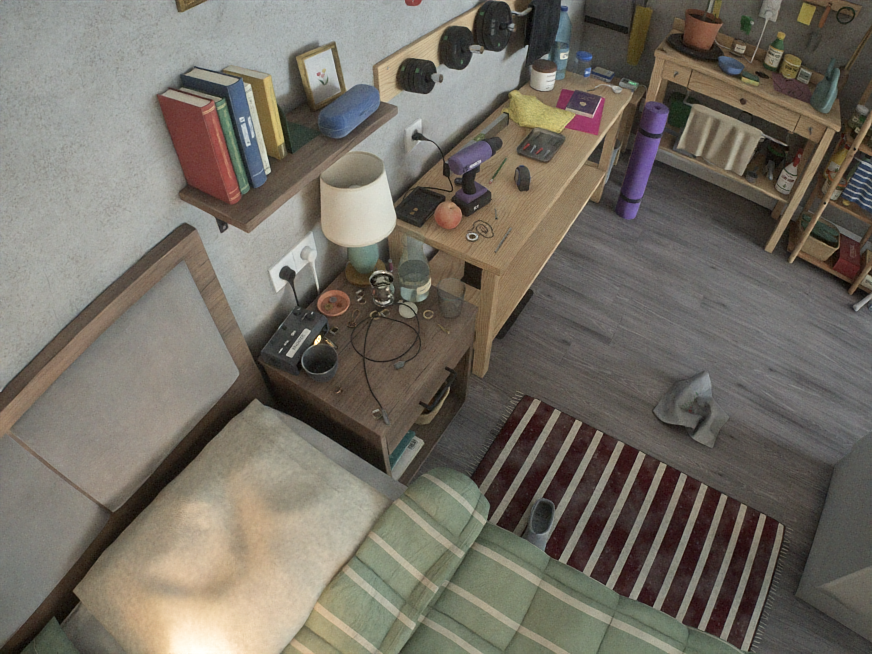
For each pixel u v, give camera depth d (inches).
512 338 84.04
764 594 57.89
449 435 73.96
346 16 44.80
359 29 47.21
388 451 53.65
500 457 71.62
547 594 39.72
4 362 30.01
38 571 34.94
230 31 35.14
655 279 91.71
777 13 77.05
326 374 50.47
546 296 89.29
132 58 29.42
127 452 40.54
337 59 43.52
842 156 81.21
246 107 33.43
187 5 30.31
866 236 89.72
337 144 41.21
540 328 85.20
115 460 39.59
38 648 33.51
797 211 101.04
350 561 39.55
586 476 69.61
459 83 68.88
